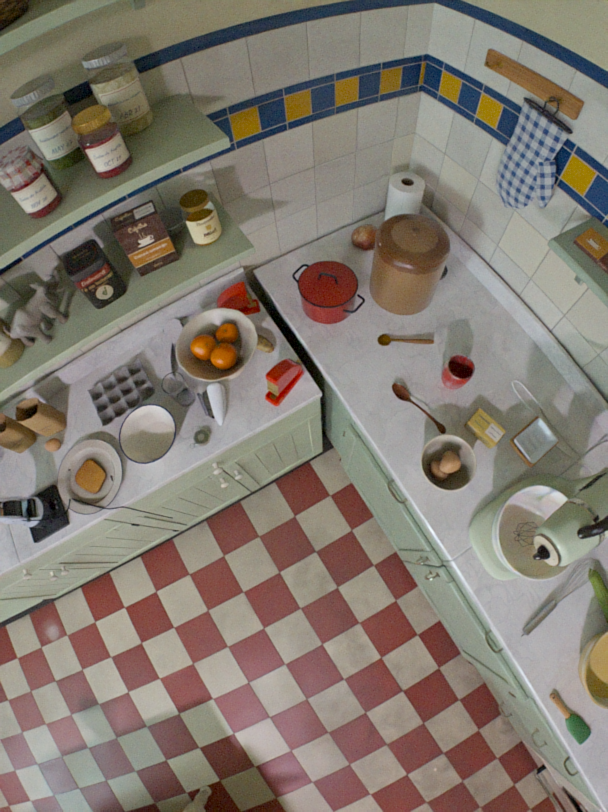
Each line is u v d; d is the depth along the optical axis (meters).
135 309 0.821
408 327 1.159
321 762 1.409
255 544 1.817
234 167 0.915
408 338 1.145
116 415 1.146
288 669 1.595
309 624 1.663
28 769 1.394
